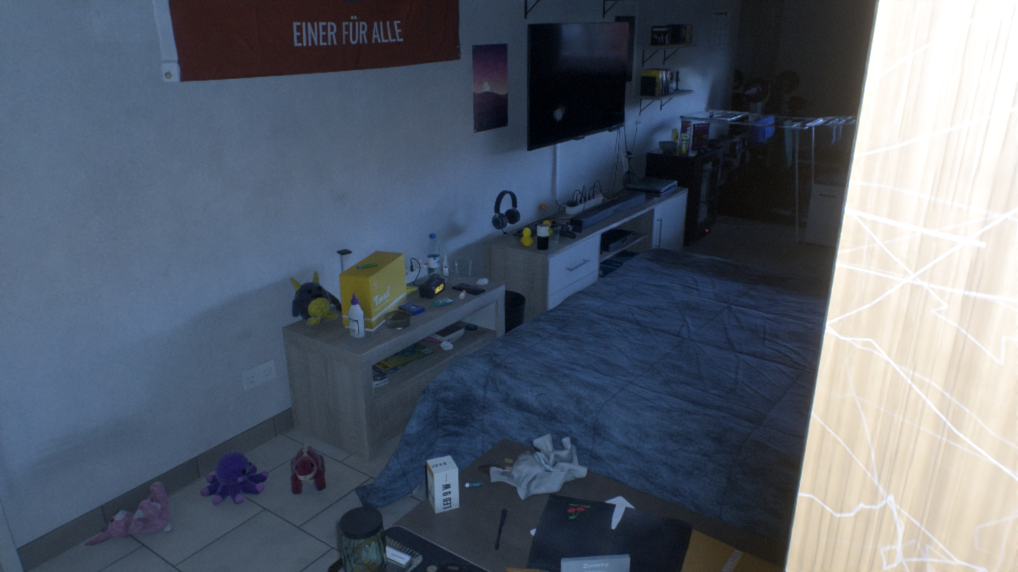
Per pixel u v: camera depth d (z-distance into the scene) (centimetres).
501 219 368.0
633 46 486.1
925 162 7.5
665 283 301.2
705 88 608.4
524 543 170.5
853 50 713.8
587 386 216.4
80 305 221.9
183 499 257.6
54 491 226.8
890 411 8.4
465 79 350.1
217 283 259.9
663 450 194.9
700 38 578.0
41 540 225.7
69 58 205.6
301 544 235.7
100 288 225.9
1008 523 7.5
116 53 215.7
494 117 375.0
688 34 515.4
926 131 7.5
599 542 168.8
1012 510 7.4
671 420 200.6
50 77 202.6
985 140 7.0
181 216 243.3
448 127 346.9
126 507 247.2
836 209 518.9
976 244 7.2
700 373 225.6
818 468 9.5
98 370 230.6
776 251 526.3
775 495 178.5
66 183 211.6
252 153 261.0
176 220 242.1
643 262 326.8
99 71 212.8
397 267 296.6
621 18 464.8
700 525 176.4
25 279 207.7
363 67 294.0
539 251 364.1
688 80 575.2
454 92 345.4
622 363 232.3
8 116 196.1
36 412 217.6
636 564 162.3
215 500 252.3
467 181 367.5
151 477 253.8
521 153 402.4
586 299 285.0
